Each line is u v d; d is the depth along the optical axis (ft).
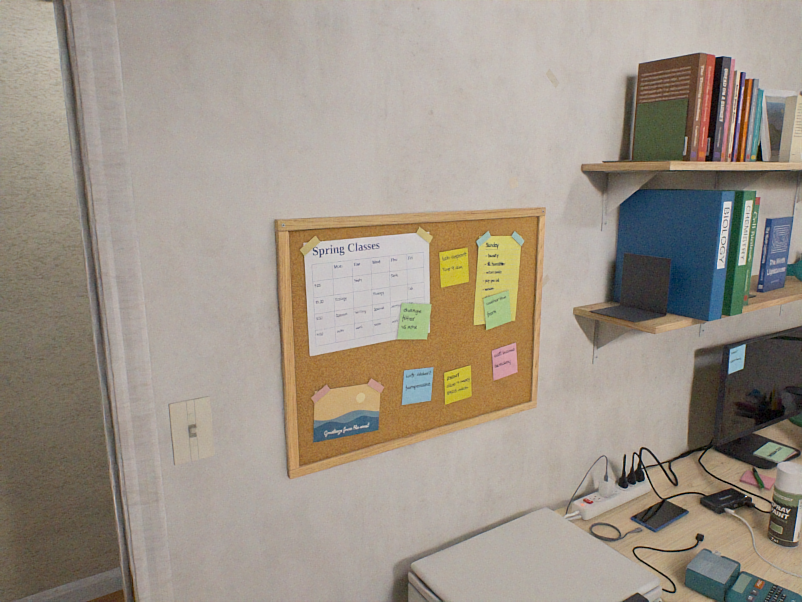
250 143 3.280
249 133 3.267
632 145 4.780
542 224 4.521
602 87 4.694
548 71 4.358
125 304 3.040
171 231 3.137
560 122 4.516
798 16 6.045
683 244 4.542
